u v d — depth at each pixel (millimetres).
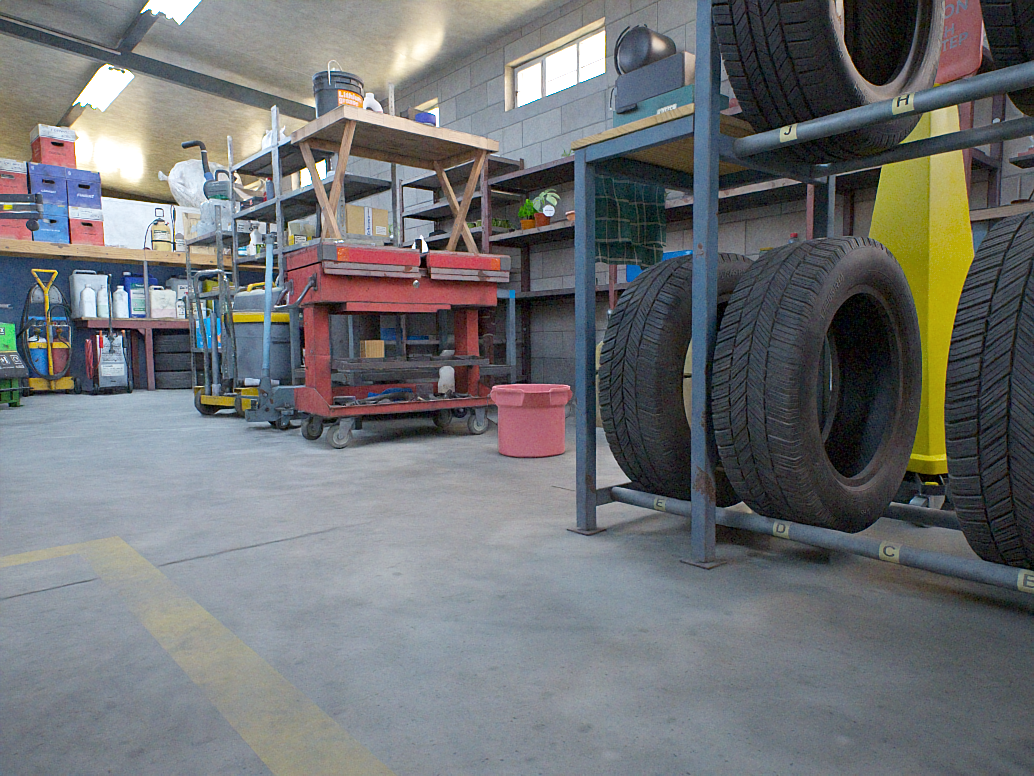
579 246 1544
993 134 1289
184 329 7343
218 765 739
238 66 6247
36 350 6104
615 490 1621
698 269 1317
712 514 1350
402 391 3170
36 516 1825
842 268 1240
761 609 1132
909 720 811
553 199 4746
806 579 1270
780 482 1228
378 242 2987
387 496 1979
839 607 1140
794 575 1291
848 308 1572
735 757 739
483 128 5677
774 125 1290
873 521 1392
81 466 2557
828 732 786
